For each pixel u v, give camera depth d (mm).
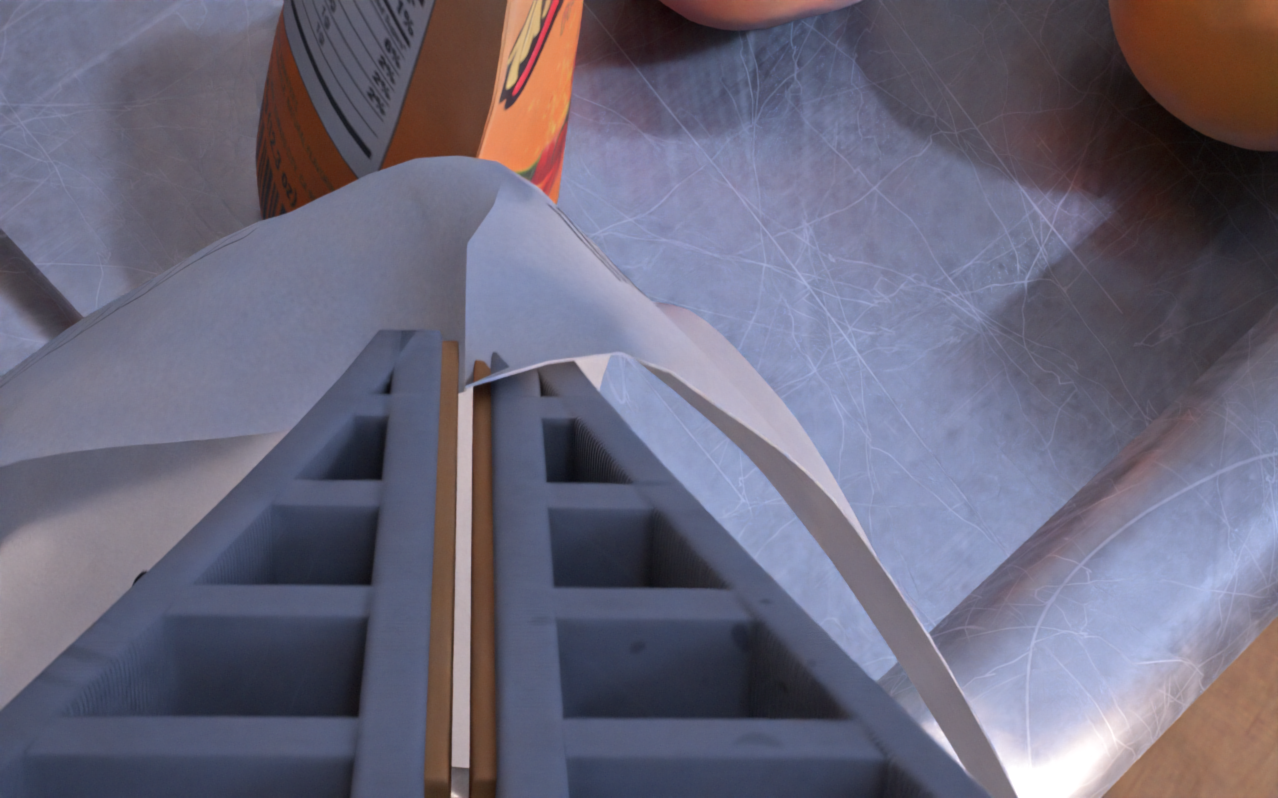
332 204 184
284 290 182
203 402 182
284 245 185
